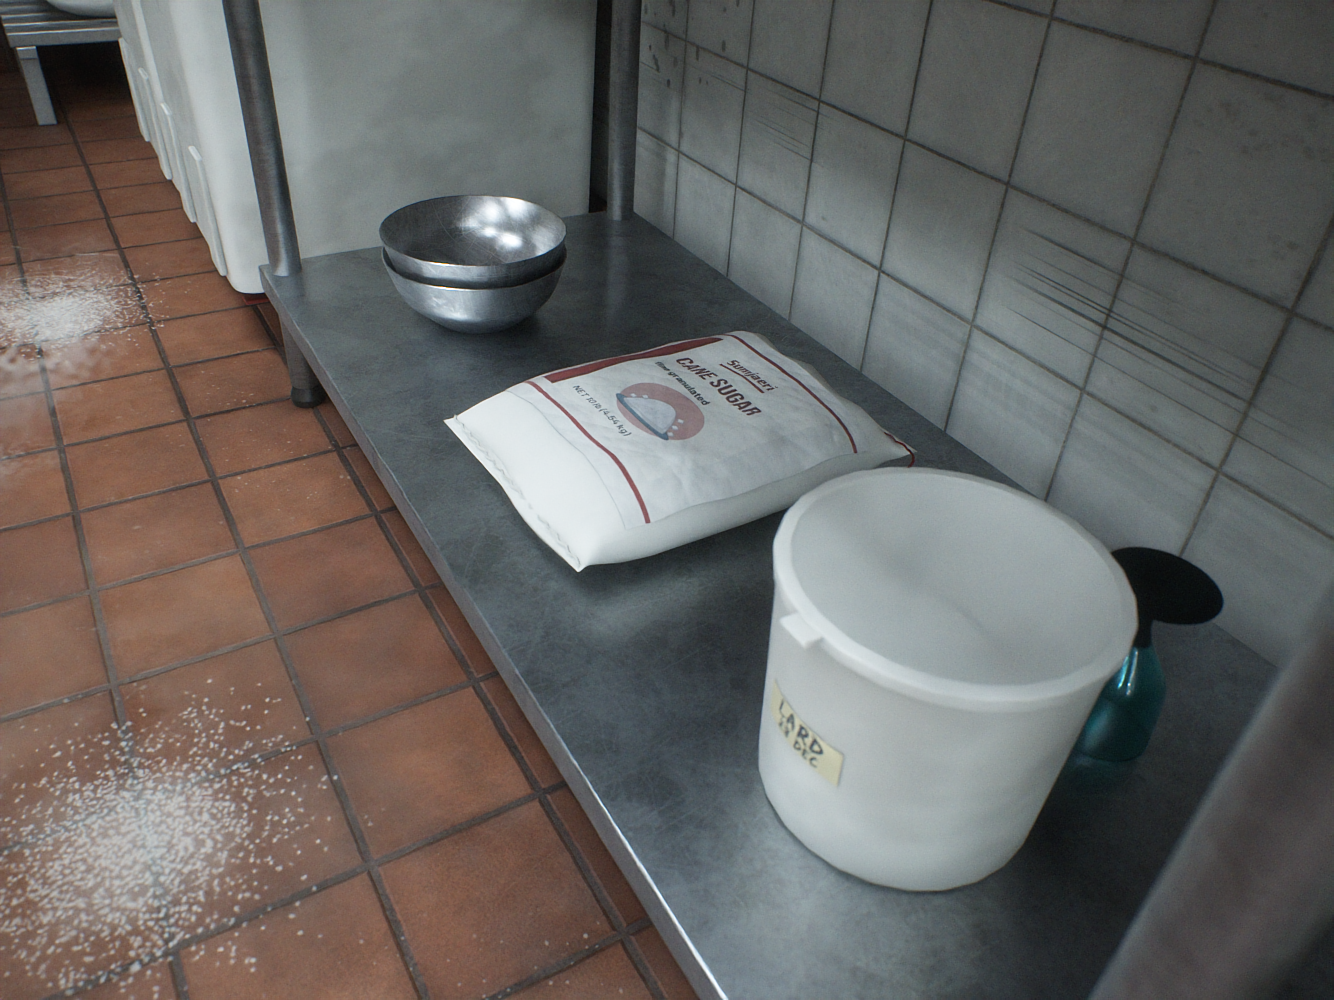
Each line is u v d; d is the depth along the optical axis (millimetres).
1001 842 651
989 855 654
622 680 804
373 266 1386
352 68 1390
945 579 625
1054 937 648
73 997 783
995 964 631
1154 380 932
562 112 1580
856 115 1175
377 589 1168
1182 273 881
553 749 769
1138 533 991
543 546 931
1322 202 769
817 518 667
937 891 670
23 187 2063
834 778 631
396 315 1276
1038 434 1066
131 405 1446
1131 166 896
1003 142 1007
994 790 604
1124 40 871
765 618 870
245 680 1048
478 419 1000
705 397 993
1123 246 923
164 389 1484
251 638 1096
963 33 1014
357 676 1061
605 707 781
